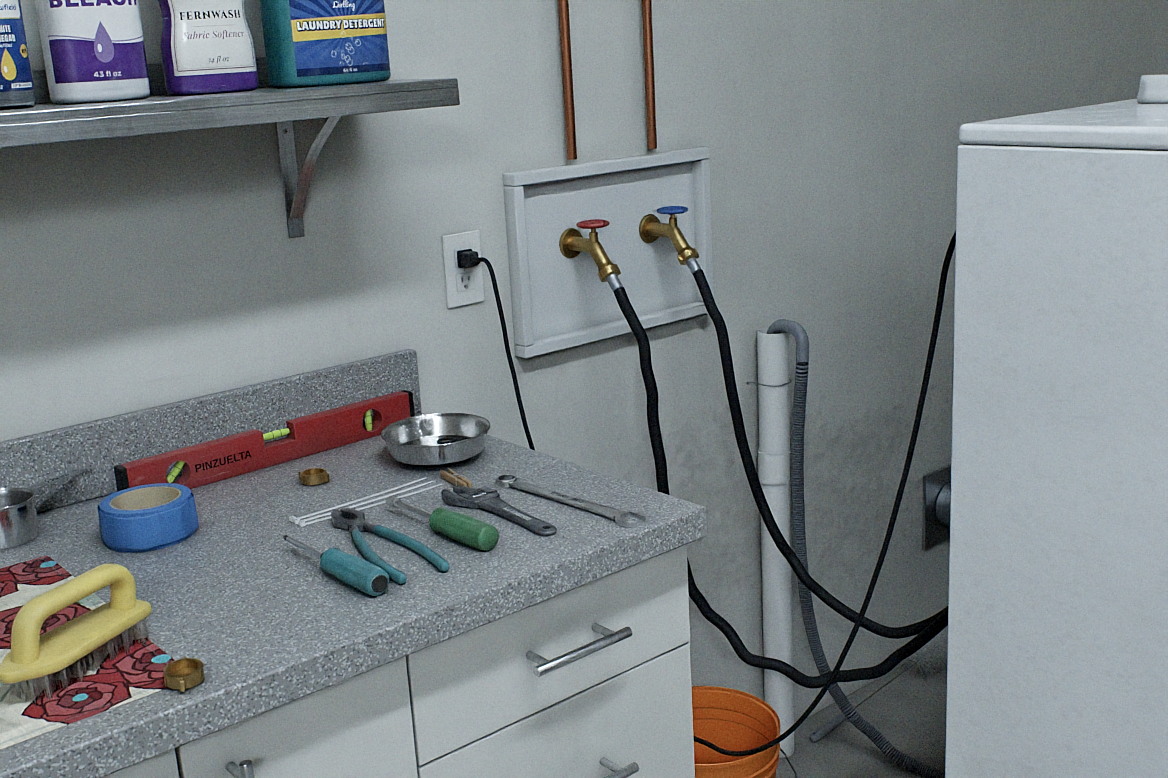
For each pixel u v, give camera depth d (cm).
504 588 134.5
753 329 248.4
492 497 157.2
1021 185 132.5
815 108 249.5
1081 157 126.9
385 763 132.6
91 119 136.4
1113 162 124.5
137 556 147.5
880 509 285.2
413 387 197.2
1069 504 135.9
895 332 278.1
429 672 134.4
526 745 145.0
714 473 248.0
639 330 206.3
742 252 242.9
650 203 225.1
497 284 207.0
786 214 249.1
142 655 122.5
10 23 138.1
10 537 152.0
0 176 156.1
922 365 286.6
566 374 219.6
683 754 162.8
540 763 146.9
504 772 143.5
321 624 127.3
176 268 172.2
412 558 142.4
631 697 154.9
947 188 281.8
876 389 277.1
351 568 134.3
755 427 253.5
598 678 150.7
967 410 143.4
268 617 129.6
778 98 242.4
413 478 168.8
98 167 163.4
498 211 204.8
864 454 278.1
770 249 247.8
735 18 231.7
